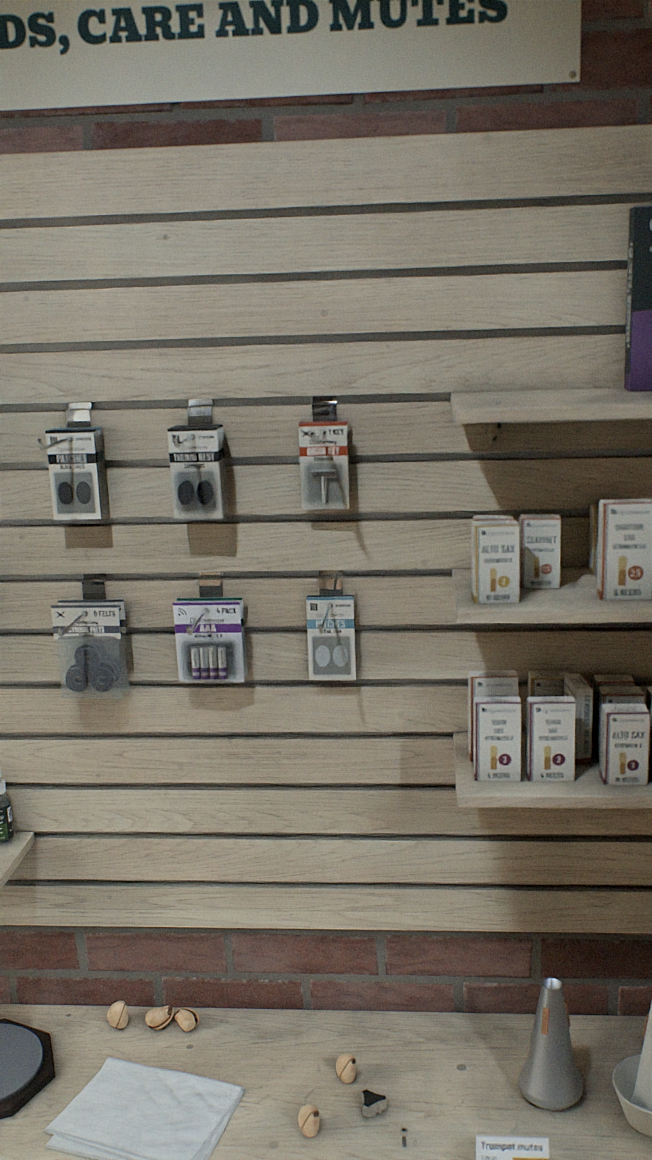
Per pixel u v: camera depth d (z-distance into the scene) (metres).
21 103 1.395
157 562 1.513
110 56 1.373
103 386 1.458
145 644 1.544
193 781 1.591
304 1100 1.494
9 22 1.372
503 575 1.306
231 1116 1.470
